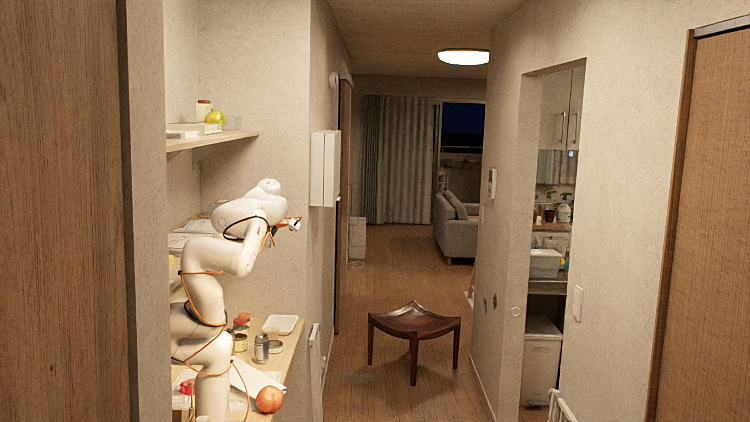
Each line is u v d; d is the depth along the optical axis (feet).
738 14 4.213
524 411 12.369
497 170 12.192
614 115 6.335
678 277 4.995
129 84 2.270
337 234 15.852
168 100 7.210
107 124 2.153
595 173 6.823
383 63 23.809
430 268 23.602
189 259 4.876
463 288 21.023
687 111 4.923
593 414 6.657
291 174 8.637
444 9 11.159
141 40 2.373
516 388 11.382
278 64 8.393
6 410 1.601
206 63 8.383
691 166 4.846
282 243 8.796
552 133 12.261
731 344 4.240
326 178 8.881
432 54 19.591
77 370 1.987
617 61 6.301
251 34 8.326
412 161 31.994
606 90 6.576
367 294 19.959
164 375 2.767
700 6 4.713
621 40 6.215
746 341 4.073
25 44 1.635
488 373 12.453
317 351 9.942
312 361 9.294
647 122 5.565
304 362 9.088
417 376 13.850
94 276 2.089
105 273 2.175
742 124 4.193
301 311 8.961
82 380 2.025
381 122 31.437
